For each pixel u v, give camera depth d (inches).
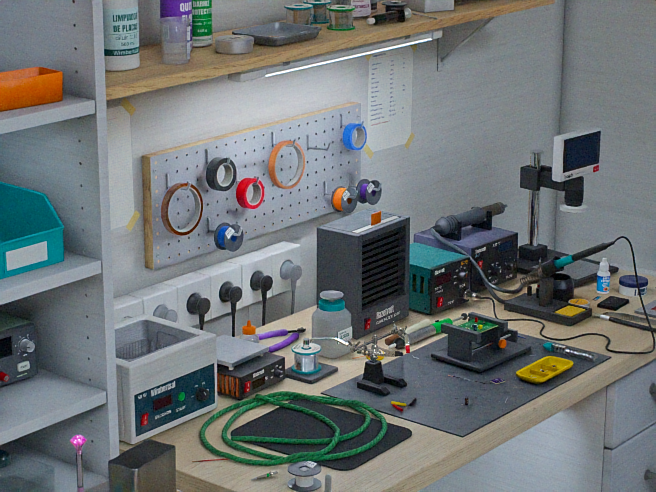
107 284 92.26
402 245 122.66
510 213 151.78
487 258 129.87
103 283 92.01
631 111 150.46
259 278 122.27
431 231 128.40
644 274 134.89
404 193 138.28
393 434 103.34
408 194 138.76
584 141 131.51
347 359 116.25
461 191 144.86
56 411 91.12
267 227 123.95
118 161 111.83
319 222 130.12
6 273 88.54
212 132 118.61
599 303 126.94
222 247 117.96
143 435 102.27
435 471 99.97
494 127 147.06
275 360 111.16
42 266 90.34
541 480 124.94
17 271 89.08
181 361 103.73
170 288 115.93
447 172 142.64
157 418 102.97
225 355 110.26
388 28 118.57
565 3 152.31
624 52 149.57
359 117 130.19
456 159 143.34
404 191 138.23
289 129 123.83
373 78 132.02
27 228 92.84
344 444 101.86
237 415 105.97
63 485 94.49
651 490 126.67
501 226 151.00
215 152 117.95
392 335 119.33
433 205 141.91
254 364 110.44
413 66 135.97
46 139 92.35
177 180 115.45
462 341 114.02
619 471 121.87
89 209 91.36
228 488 96.22
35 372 95.39
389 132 135.00
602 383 114.55
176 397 103.98
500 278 131.74
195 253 118.28
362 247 119.12
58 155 92.00
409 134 137.21
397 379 111.12
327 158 128.01
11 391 93.75
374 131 133.41
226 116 119.45
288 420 105.44
